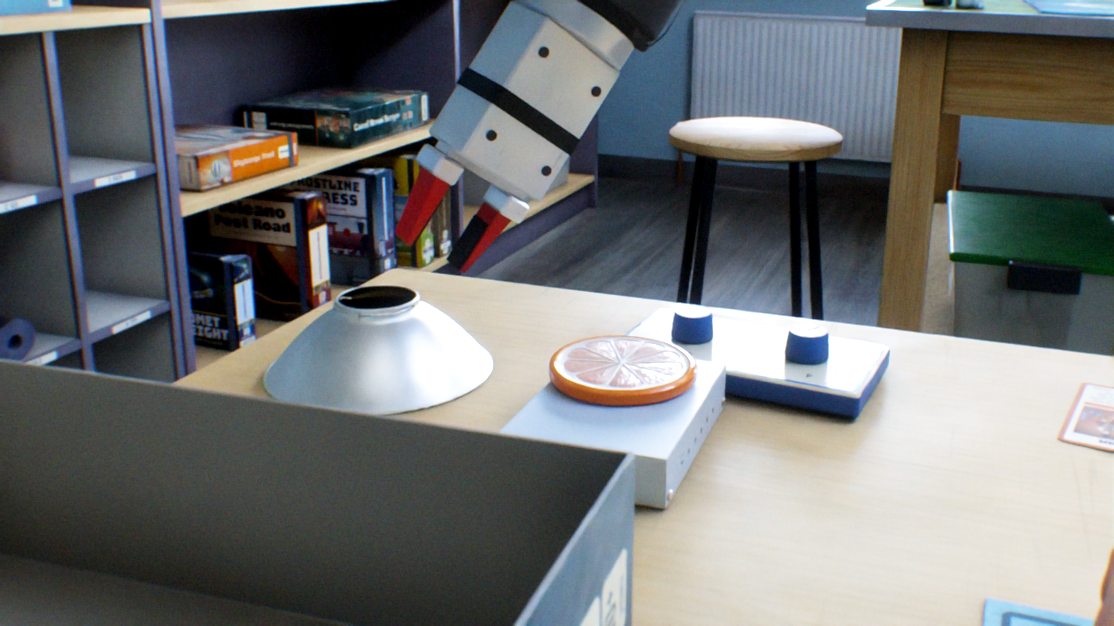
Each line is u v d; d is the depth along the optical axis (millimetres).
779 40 4245
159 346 1951
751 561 433
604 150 4639
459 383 585
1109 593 314
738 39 4293
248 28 2626
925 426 559
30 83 1634
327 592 383
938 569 431
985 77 1669
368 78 3015
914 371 632
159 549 399
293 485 375
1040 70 1643
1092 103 1632
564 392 524
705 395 529
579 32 576
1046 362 651
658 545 443
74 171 1776
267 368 613
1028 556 442
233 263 2217
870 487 495
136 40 1801
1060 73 1635
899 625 395
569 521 348
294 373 574
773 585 417
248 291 2270
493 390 590
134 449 390
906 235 1757
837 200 4342
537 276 3266
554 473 345
